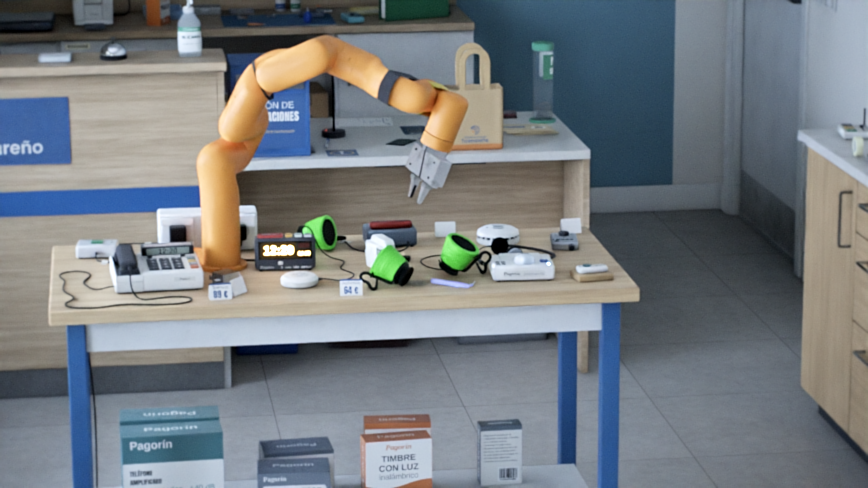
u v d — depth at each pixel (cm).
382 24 958.3
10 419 765.0
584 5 1019.5
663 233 1003.1
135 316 571.2
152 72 760.6
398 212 824.1
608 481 600.9
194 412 621.3
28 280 775.8
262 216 817.9
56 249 627.0
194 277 585.4
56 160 768.0
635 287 587.0
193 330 579.2
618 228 1012.1
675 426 754.9
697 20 1027.6
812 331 749.1
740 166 1030.9
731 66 1022.0
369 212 822.7
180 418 616.5
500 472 635.1
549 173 828.3
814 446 735.4
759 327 864.1
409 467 613.5
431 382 801.3
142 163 772.4
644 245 983.2
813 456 726.3
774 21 970.9
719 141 1040.9
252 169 779.0
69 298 579.6
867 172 684.9
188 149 773.4
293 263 604.0
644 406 774.9
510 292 583.0
